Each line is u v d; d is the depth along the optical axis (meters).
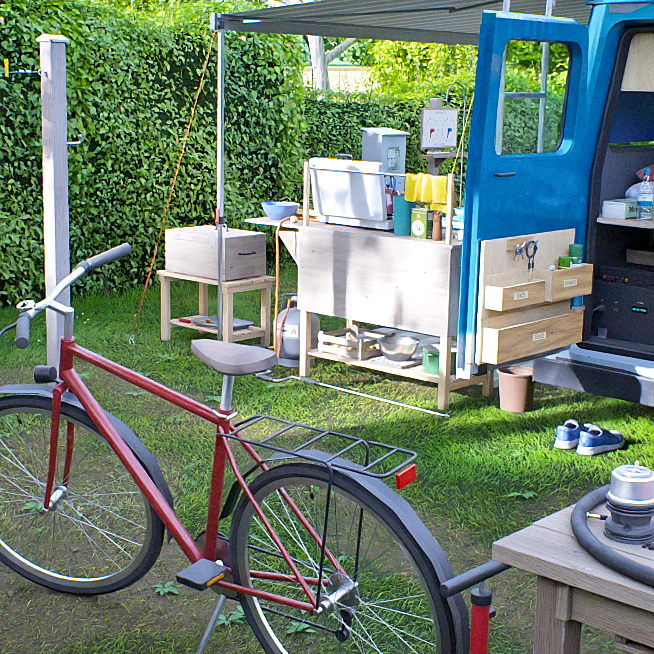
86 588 3.671
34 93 8.061
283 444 5.278
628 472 2.100
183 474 4.744
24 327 3.005
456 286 5.797
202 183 9.083
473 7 5.884
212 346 2.885
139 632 3.458
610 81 5.038
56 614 3.562
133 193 8.669
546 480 4.873
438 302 5.808
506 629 3.529
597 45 4.988
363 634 3.476
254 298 8.801
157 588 3.730
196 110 9.027
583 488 4.785
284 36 9.636
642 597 1.908
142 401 5.894
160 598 3.687
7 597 3.670
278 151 9.695
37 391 3.386
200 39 9.176
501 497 4.660
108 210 8.534
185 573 2.974
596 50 4.992
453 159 11.326
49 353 5.574
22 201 8.103
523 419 5.758
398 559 4.030
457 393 6.217
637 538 2.097
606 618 2.010
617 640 2.030
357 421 5.662
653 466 5.084
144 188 8.598
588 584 1.972
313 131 10.107
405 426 5.554
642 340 5.215
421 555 2.649
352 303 6.179
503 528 4.334
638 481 2.081
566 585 2.037
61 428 5.414
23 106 7.871
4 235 7.868
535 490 4.749
